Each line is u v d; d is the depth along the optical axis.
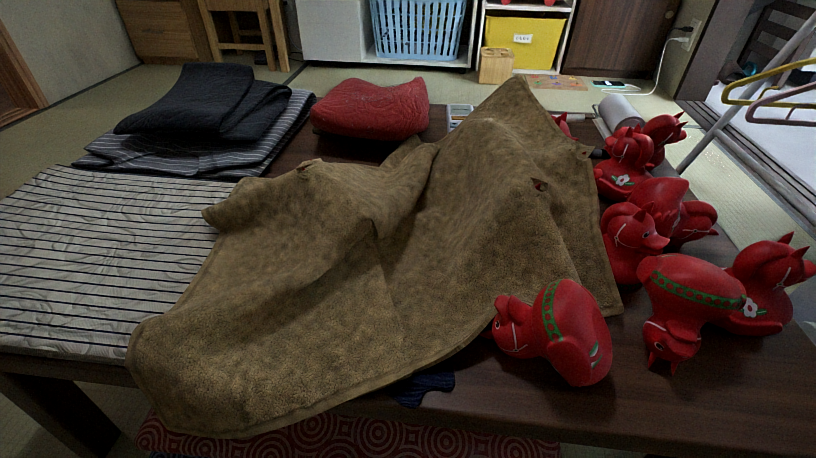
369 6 2.059
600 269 0.379
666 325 0.315
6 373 0.448
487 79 1.884
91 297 0.375
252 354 0.336
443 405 0.308
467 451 0.512
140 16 1.903
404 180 0.483
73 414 0.536
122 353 0.325
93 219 0.469
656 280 0.312
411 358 0.329
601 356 0.282
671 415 0.304
